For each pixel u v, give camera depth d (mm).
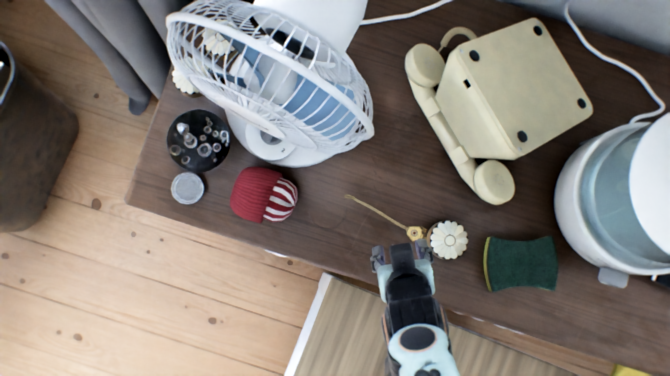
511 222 976
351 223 968
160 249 1785
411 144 982
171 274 1780
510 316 963
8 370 1742
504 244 945
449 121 937
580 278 971
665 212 733
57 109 1605
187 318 1770
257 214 923
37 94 1466
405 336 585
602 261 898
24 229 1744
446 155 982
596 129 994
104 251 1780
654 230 737
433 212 973
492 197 924
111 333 1760
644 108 999
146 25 1166
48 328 1755
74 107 1814
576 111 944
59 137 1672
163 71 1336
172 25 730
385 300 746
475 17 1004
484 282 966
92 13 1096
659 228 736
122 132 1812
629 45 1008
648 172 740
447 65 880
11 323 1754
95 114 1814
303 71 638
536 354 1792
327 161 975
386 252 966
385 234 968
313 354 996
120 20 1064
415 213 972
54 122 1605
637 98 1001
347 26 730
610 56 1005
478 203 977
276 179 925
